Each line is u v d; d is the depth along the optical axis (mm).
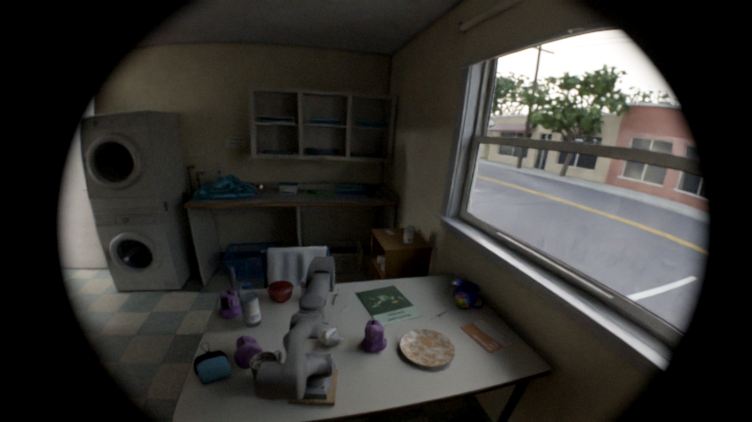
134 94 2176
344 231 3246
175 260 2298
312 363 653
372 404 762
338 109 2706
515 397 993
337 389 805
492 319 1187
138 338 1727
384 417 1384
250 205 2274
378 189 3126
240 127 2551
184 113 2371
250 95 2194
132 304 2078
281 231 3058
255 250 3067
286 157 2466
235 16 1661
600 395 745
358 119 2791
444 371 898
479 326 1129
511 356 971
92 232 2371
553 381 938
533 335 1050
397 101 2534
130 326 1826
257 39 2203
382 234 2046
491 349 998
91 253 2441
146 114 1791
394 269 1859
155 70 2151
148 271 2182
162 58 2126
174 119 2264
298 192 2749
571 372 866
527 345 1029
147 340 1726
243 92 2437
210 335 975
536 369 908
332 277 861
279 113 2586
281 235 3076
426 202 2001
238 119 2519
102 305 1990
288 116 2617
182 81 2259
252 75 2399
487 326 1130
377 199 2657
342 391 799
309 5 1541
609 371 730
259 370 429
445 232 1741
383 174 3079
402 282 1455
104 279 2363
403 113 2394
